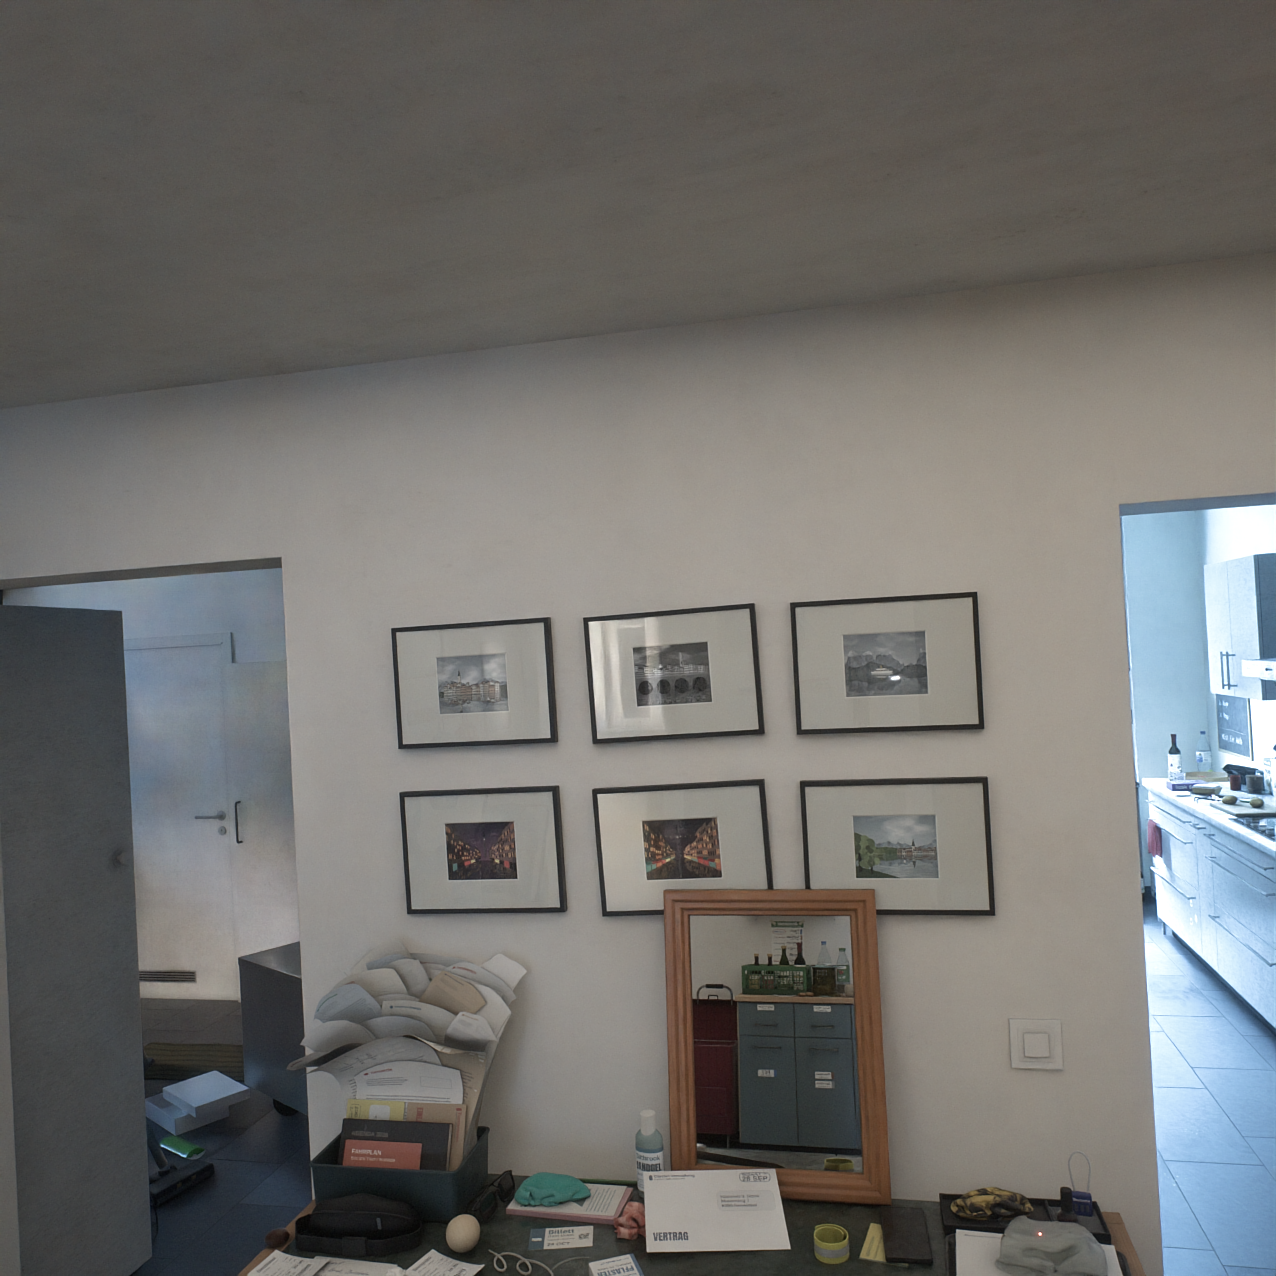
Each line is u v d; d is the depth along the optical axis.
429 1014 1.933
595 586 1.988
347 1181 1.815
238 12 0.963
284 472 2.134
